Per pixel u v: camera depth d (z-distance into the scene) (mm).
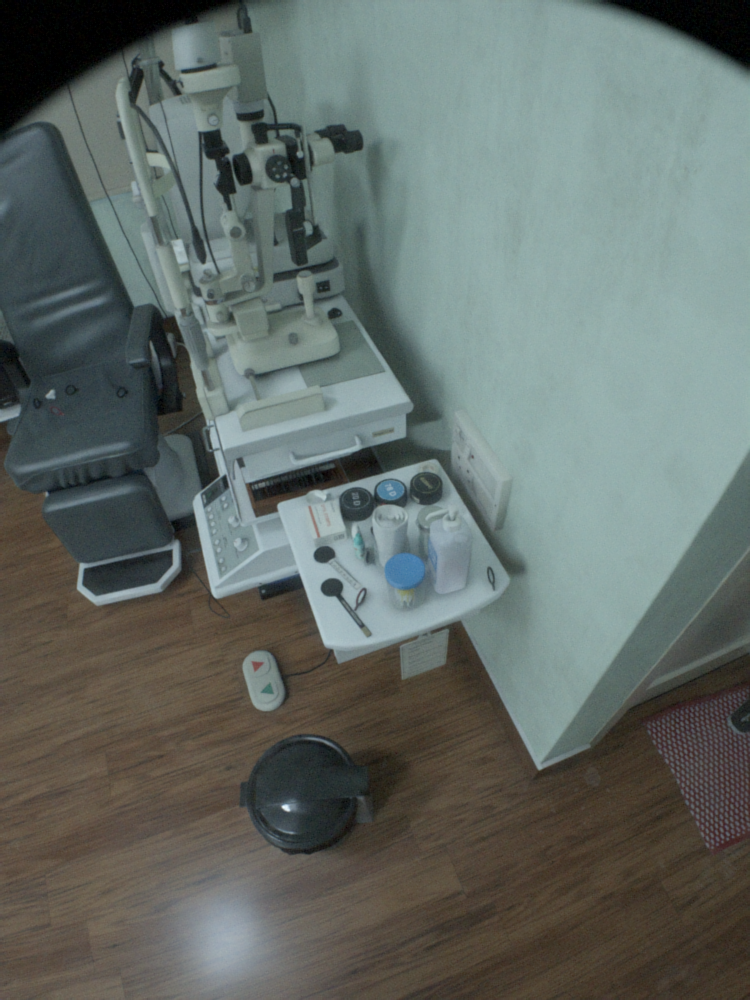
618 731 1603
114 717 1621
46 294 1567
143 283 2565
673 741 1577
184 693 1670
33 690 1666
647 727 1598
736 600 1173
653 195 505
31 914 1291
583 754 1500
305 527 1116
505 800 1492
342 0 971
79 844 1405
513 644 1339
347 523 1122
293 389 1099
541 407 863
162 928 1295
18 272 1488
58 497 1614
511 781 1521
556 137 600
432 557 967
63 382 1706
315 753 1242
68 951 1247
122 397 1658
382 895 1354
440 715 1633
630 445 687
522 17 548
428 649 1093
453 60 723
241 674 1709
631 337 617
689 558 678
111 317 1682
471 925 1314
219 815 1464
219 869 1383
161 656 1743
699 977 1226
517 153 682
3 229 1381
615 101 494
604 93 502
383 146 1084
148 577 1803
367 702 1656
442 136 845
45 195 1361
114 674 1704
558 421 829
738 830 1423
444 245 988
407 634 979
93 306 1636
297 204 1223
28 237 1427
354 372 1127
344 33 1039
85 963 1234
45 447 1550
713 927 1292
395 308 1369
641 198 521
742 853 1395
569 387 772
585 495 825
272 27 1535
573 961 1261
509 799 1493
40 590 1891
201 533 1363
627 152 512
